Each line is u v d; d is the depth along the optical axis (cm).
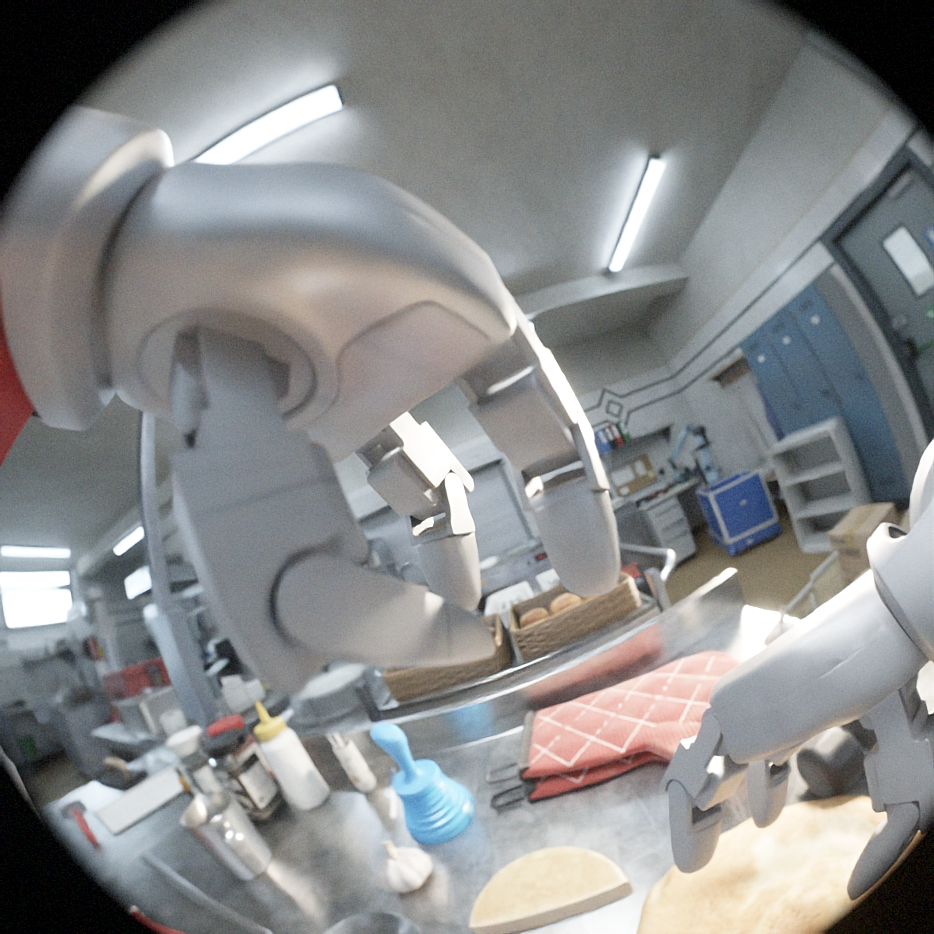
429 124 89.2
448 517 11.1
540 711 37.9
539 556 268.7
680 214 189.5
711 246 210.5
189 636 53.3
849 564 72.0
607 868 11.6
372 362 5.5
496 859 17.0
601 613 57.0
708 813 6.7
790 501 157.3
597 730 28.8
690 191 161.9
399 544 346.4
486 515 348.0
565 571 8.4
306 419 6.4
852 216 71.5
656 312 343.7
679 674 31.3
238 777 24.5
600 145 118.7
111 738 40.2
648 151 123.7
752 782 7.6
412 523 12.3
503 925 8.4
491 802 25.3
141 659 297.2
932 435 75.3
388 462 10.2
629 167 137.5
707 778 6.8
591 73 69.7
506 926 8.4
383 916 9.6
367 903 11.6
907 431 90.9
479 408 8.0
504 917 9.0
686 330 308.7
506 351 7.4
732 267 202.4
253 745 35.1
